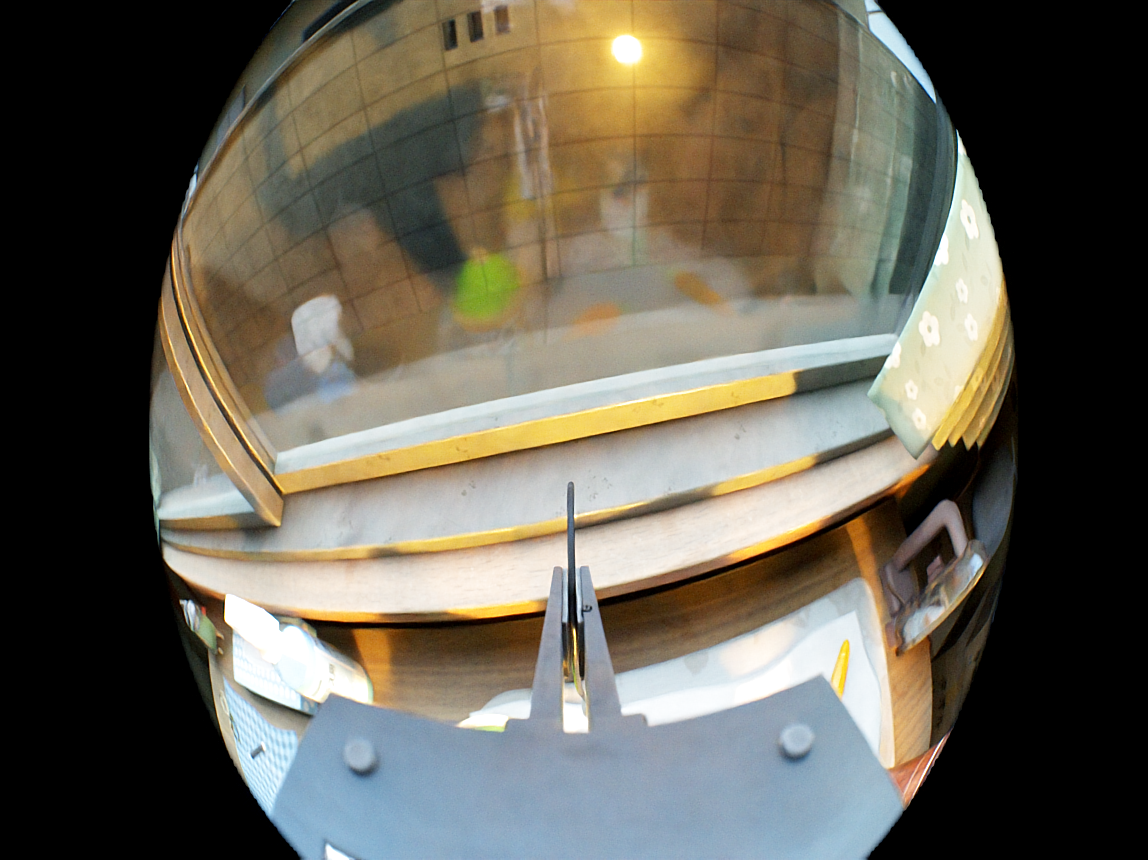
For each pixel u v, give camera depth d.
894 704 0.317
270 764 0.294
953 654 0.466
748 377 0.338
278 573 0.318
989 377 0.180
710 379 0.339
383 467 0.339
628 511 0.331
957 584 0.233
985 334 0.139
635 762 0.050
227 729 0.275
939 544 0.585
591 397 0.338
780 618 0.425
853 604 0.384
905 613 0.335
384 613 0.305
